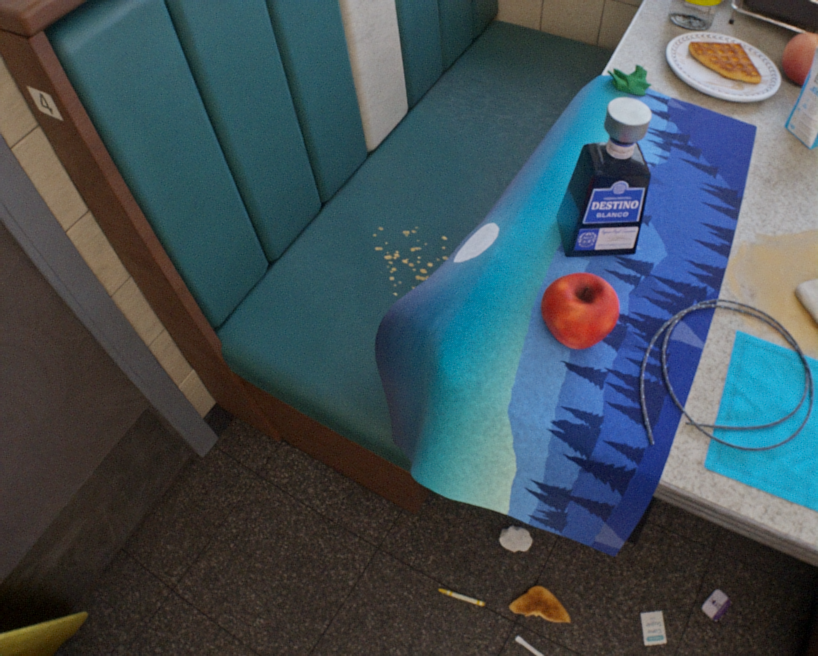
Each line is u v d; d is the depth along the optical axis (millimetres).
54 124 633
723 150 732
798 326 563
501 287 620
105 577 1117
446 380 564
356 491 1222
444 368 569
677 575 1047
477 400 546
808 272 605
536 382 548
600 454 501
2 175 644
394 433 686
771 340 557
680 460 492
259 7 785
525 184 733
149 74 671
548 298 554
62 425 894
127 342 944
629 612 1014
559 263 636
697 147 737
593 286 547
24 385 799
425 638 1022
